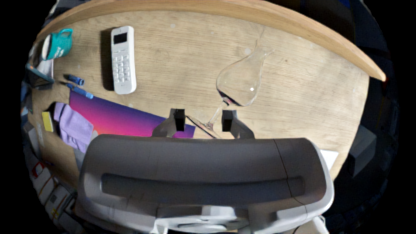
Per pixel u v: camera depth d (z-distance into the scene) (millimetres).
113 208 76
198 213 70
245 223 85
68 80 335
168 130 150
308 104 348
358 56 219
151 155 110
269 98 346
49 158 444
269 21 259
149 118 364
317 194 83
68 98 353
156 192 92
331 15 684
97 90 346
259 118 361
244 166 107
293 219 69
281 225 69
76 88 327
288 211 72
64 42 262
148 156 109
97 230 70
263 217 74
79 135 370
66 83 324
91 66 326
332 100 342
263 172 104
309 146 119
